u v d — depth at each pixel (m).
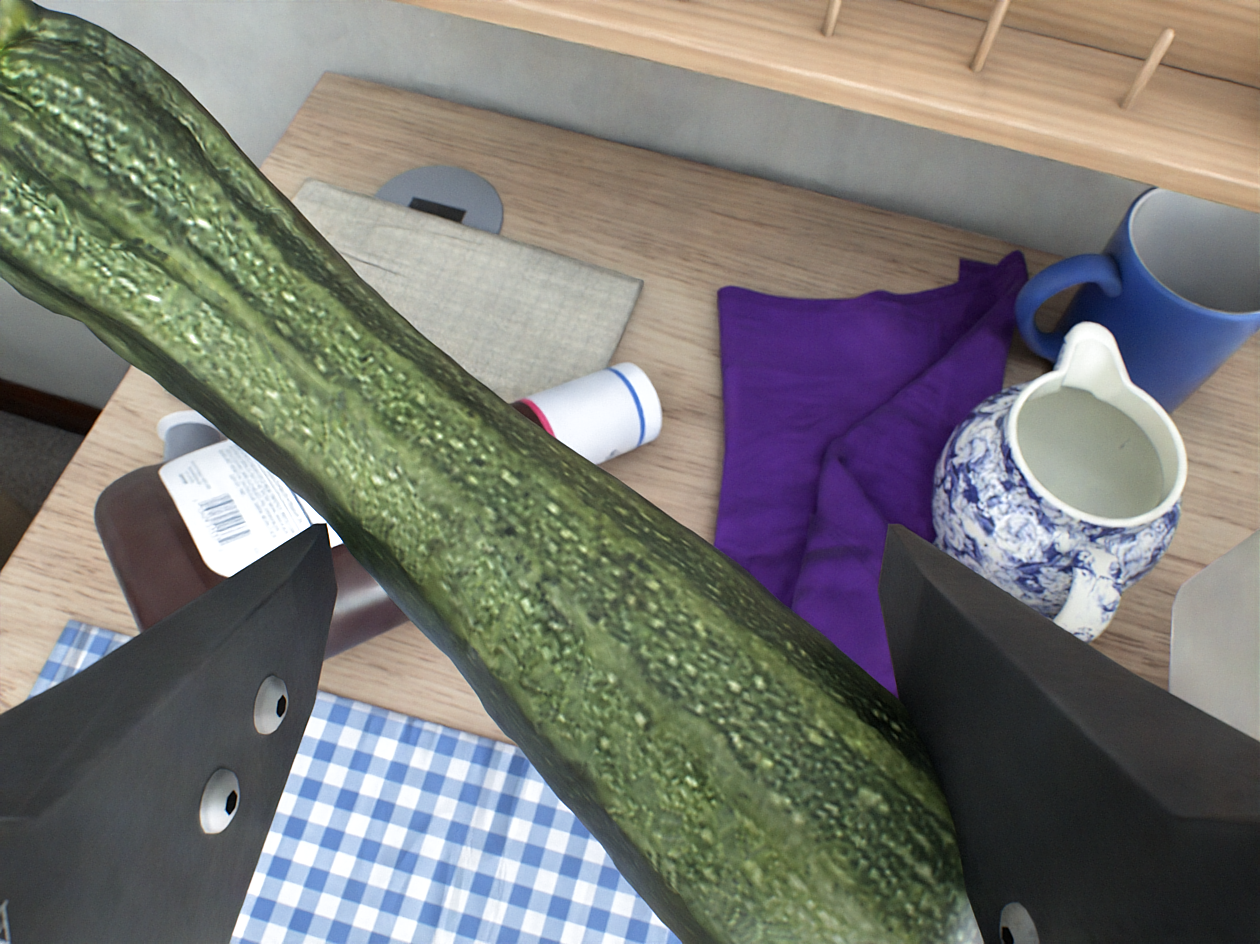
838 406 0.514
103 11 0.659
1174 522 0.397
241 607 0.102
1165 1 0.344
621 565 0.112
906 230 0.574
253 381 0.117
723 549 0.467
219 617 0.100
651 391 0.471
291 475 0.122
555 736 0.110
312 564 0.118
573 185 0.580
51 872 0.073
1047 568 0.393
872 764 0.107
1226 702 0.225
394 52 0.617
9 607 0.448
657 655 0.108
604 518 0.114
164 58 0.681
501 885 0.401
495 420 0.119
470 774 0.420
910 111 0.355
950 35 0.366
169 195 0.113
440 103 0.607
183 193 0.114
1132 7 0.349
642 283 0.542
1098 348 0.417
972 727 0.102
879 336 0.529
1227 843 0.066
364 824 0.410
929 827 0.106
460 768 0.421
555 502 0.114
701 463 0.497
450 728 0.429
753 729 0.106
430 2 0.375
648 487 0.490
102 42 0.113
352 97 0.607
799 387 0.518
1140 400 0.404
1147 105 0.354
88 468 0.483
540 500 0.114
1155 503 0.431
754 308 0.535
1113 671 0.091
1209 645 0.239
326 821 0.410
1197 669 0.242
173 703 0.088
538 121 0.632
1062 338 0.513
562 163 0.588
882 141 0.567
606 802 0.109
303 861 0.402
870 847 0.103
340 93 0.608
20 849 0.069
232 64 0.667
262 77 0.670
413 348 0.121
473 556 0.112
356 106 0.603
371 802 0.414
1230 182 0.339
